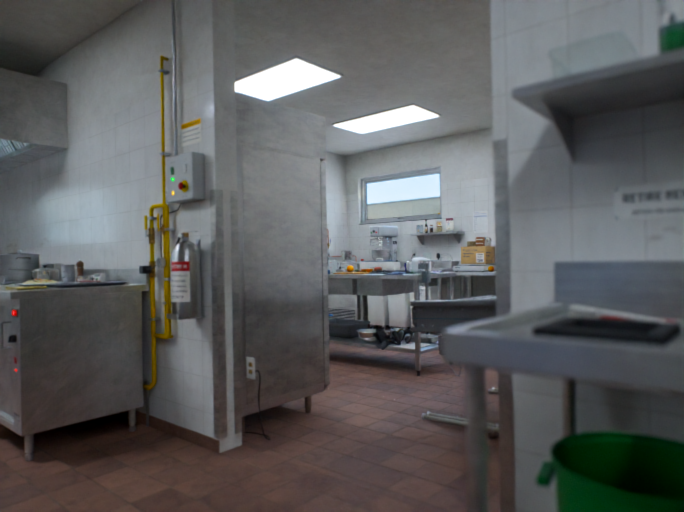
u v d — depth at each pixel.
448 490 2.289
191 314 2.769
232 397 2.861
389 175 7.873
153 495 2.295
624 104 1.441
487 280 6.777
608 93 1.340
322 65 4.447
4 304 2.847
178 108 3.027
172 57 2.993
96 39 3.724
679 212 1.403
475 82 4.955
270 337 3.149
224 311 2.827
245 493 2.297
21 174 4.766
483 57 4.337
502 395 1.739
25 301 2.696
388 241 7.496
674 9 1.166
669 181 1.420
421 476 2.441
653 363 0.812
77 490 2.360
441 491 2.281
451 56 4.302
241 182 2.998
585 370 0.878
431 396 3.842
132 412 3.164
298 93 5.183
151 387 3.180
